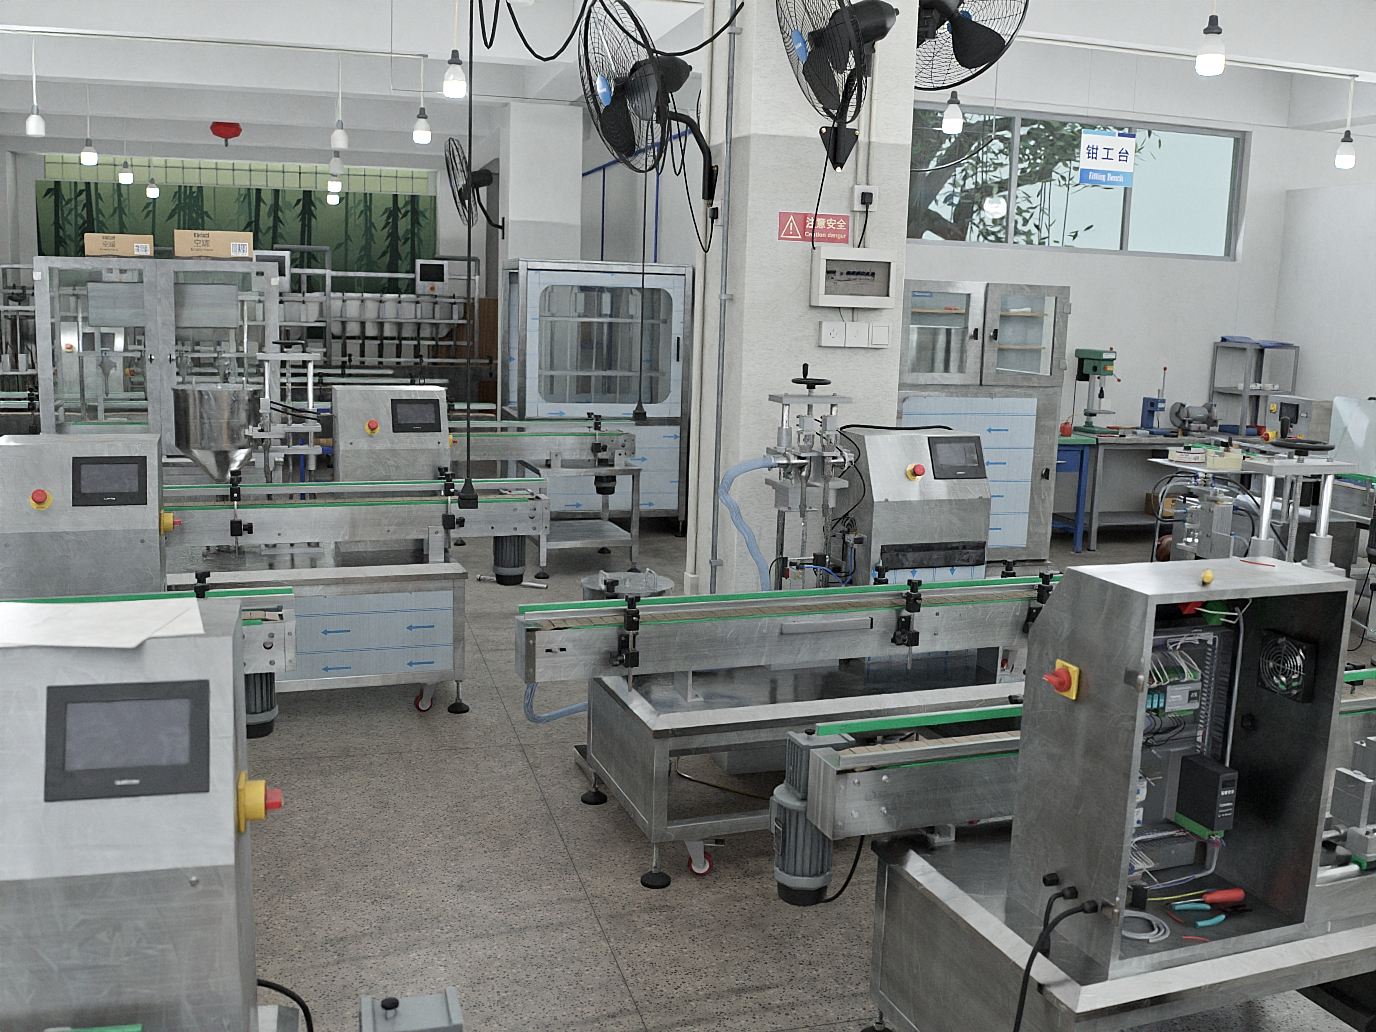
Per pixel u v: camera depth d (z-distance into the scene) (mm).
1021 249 9462
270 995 3098
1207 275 9849
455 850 3959
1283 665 2516
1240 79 9585
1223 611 2611
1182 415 9709
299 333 12284
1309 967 2425
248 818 1771
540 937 3440
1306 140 9891
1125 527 10035
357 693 5452
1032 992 2374
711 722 3733
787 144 4321
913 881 2757
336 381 10645
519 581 5536
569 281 8680
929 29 4700
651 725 3690
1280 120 9743
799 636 3917
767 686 4002
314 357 5148
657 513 9137
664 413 9023
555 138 10154
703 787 4541
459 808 4282
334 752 4752
